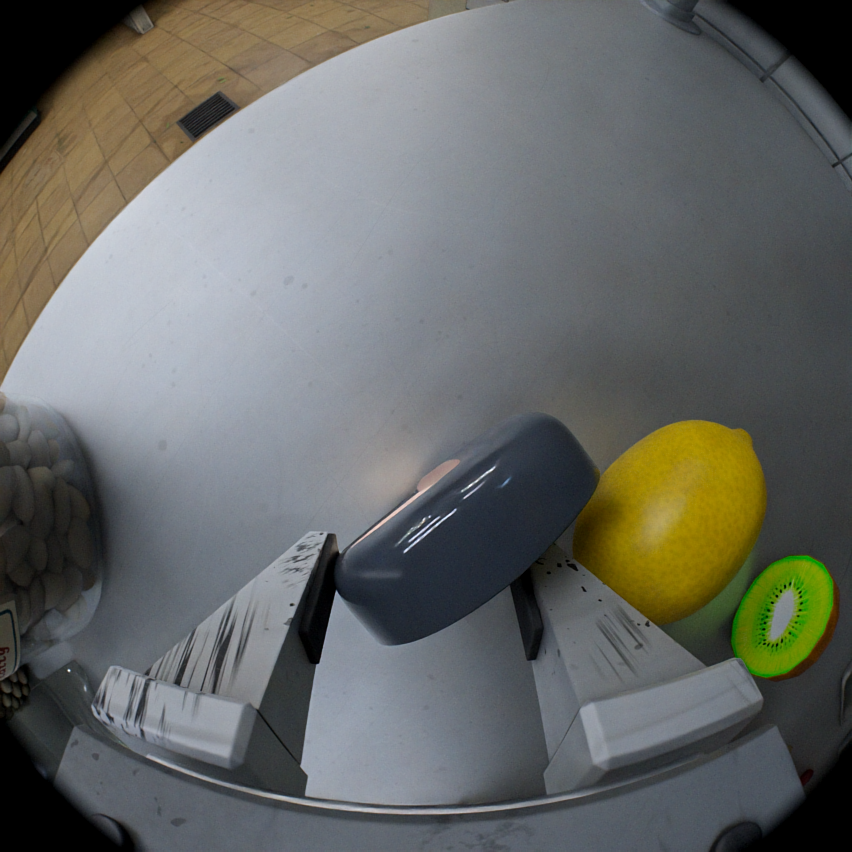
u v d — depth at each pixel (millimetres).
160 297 129
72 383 126
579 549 109
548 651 65
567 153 138
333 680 130
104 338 127
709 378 140
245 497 130
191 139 945
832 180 154
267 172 132
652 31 146
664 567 87
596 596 71
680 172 142
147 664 126
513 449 75
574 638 61
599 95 140
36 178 890
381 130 134
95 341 127
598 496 109
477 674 133
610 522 99
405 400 133
